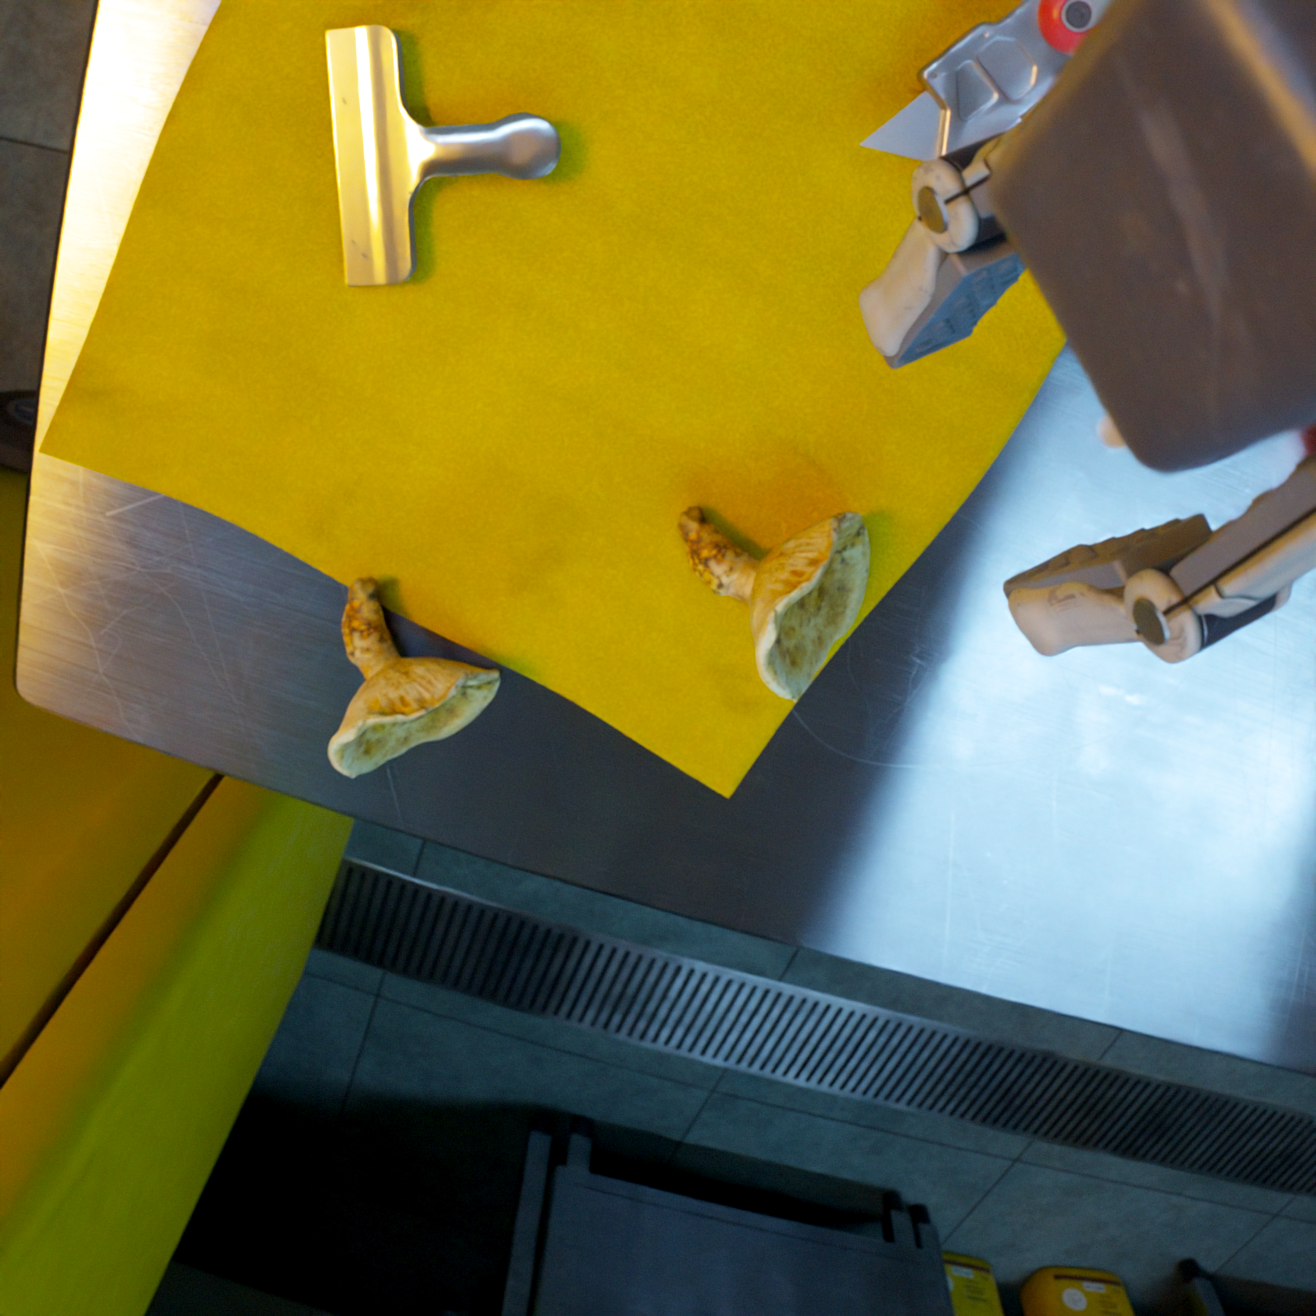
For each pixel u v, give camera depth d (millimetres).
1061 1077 1492
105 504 372
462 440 342
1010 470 319
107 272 337
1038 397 309
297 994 1636
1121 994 394
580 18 285
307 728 396
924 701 356
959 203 115
